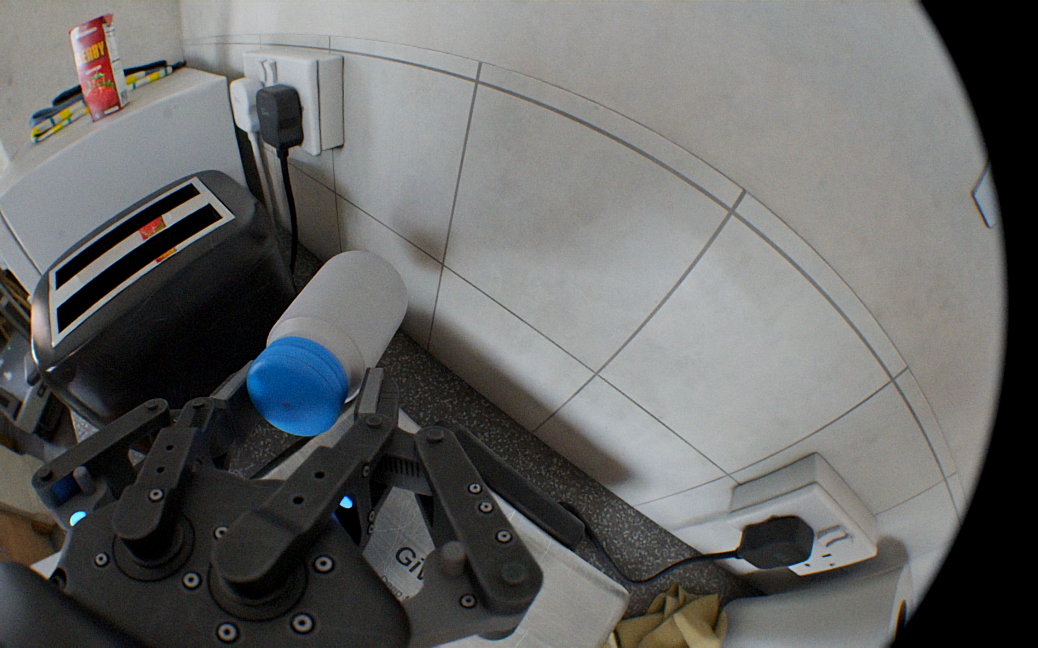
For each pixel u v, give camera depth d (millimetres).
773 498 124
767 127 83
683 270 143
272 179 424
